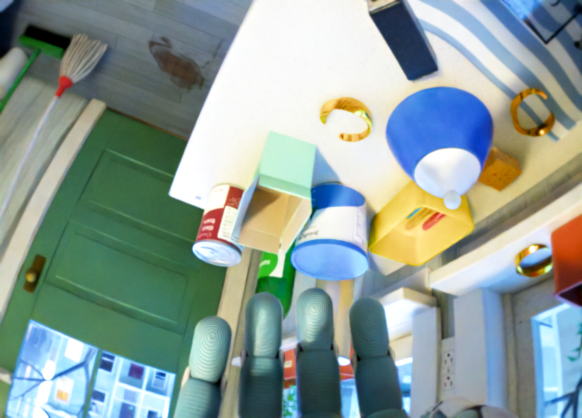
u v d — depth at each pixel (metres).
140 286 1.393
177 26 1.302
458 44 0.343
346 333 0.551
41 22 1.260
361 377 0.118
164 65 1.466
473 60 0.355
